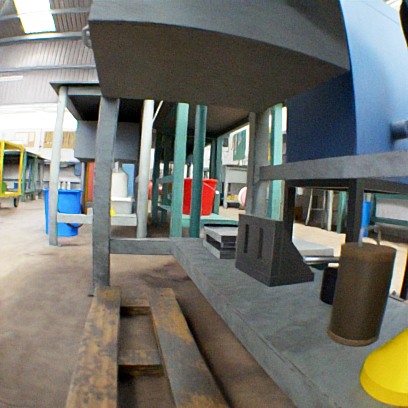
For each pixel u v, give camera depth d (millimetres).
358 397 153
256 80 591
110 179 773
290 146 953
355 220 648
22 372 351
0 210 2690
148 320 654
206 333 608
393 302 335
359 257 234
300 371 202
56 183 1312
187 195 1665
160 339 480
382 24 668
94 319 526
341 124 694
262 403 360
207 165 8256
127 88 676
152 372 426
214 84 638
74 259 1138
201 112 1144
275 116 1570
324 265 1135
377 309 227
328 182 754
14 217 2245
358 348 227
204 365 403
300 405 190
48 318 576
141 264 1174
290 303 363
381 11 669
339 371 193
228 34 400
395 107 679
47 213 1610
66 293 753
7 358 374
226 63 515
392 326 262
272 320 310
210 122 2209
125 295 805
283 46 421
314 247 1135
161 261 1251
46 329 522
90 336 454
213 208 2632
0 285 702
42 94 7070
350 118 657
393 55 679
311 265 1117
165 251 826
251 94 689
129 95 734
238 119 2055
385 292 228
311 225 3130
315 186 814
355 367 195
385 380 146
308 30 433
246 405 357
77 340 507
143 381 407
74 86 1298
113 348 427
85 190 2359
